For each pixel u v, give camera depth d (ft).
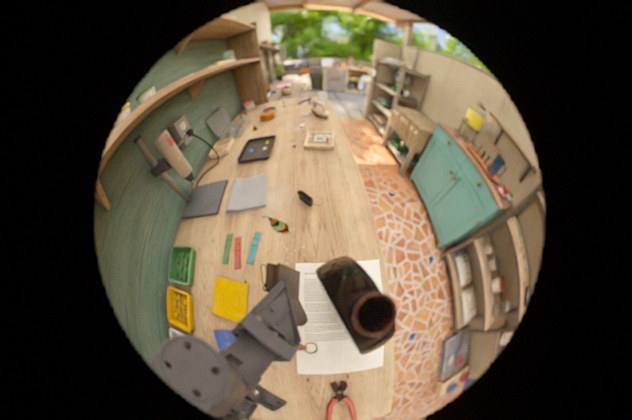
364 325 0.418
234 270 1.110
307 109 2.537
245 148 1.857
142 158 0.623
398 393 1.712
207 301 0.951
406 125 4.261
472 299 2.411
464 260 3.102
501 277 1.448
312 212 1.372
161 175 0.899
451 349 2.028
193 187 1.534
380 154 6.237
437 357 2.185
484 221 2.190
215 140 2.055
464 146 2.348
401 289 3.567
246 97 2.659
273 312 0.551
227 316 0.893
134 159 0.509
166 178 0.972
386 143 6.741
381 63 4.371
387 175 5.582
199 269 1.088
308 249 1.209
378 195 5.097
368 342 0.425
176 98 0.806
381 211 4.779
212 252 1.177
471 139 2.568
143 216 0.733
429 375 1.839
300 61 7.932
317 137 1.897
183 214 1.332
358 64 9.370
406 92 4.419
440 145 3.212
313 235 1.267
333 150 1.805
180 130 1.022
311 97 2.998
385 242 4.268
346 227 1.299
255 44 1.363
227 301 0.957
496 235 2.123
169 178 1.015
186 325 0.767
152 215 0.869
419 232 4.389
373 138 6.911
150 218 0.837
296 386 0.630
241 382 0.183
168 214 1.132
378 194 5.119
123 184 0.419
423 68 2.955
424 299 3.333
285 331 0.506
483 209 2.036
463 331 1.971
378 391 0.554
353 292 0.513
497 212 1.769
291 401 0.525
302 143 1.891
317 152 1.785
